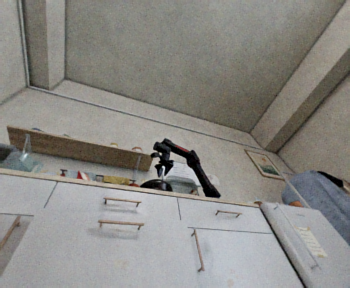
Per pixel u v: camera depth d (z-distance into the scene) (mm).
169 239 644
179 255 612
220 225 847
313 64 2513
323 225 1078
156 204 808
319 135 2518
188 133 2510
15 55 1668
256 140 3236
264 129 3112
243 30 2350
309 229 998
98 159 1467
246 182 2070
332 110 2429
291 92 2755
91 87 2538
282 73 2785
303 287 775
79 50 2265
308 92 2494
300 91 2614
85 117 1926
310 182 1674
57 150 1363
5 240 490
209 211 891
